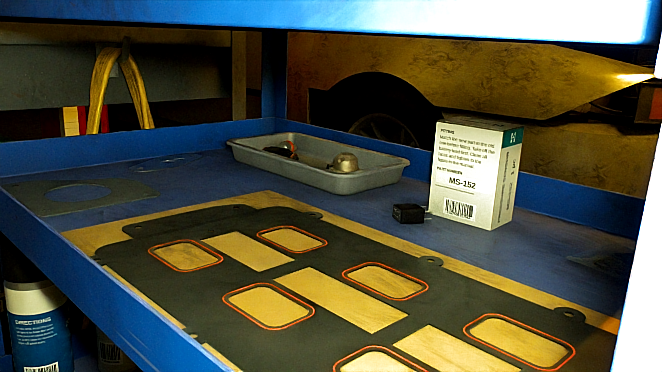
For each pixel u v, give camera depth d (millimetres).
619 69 1548
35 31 742
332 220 540
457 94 1788
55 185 619
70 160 696
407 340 335
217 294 379
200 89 966
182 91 943
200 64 956
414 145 2024
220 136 843
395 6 161
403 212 541
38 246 412
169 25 717
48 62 787
